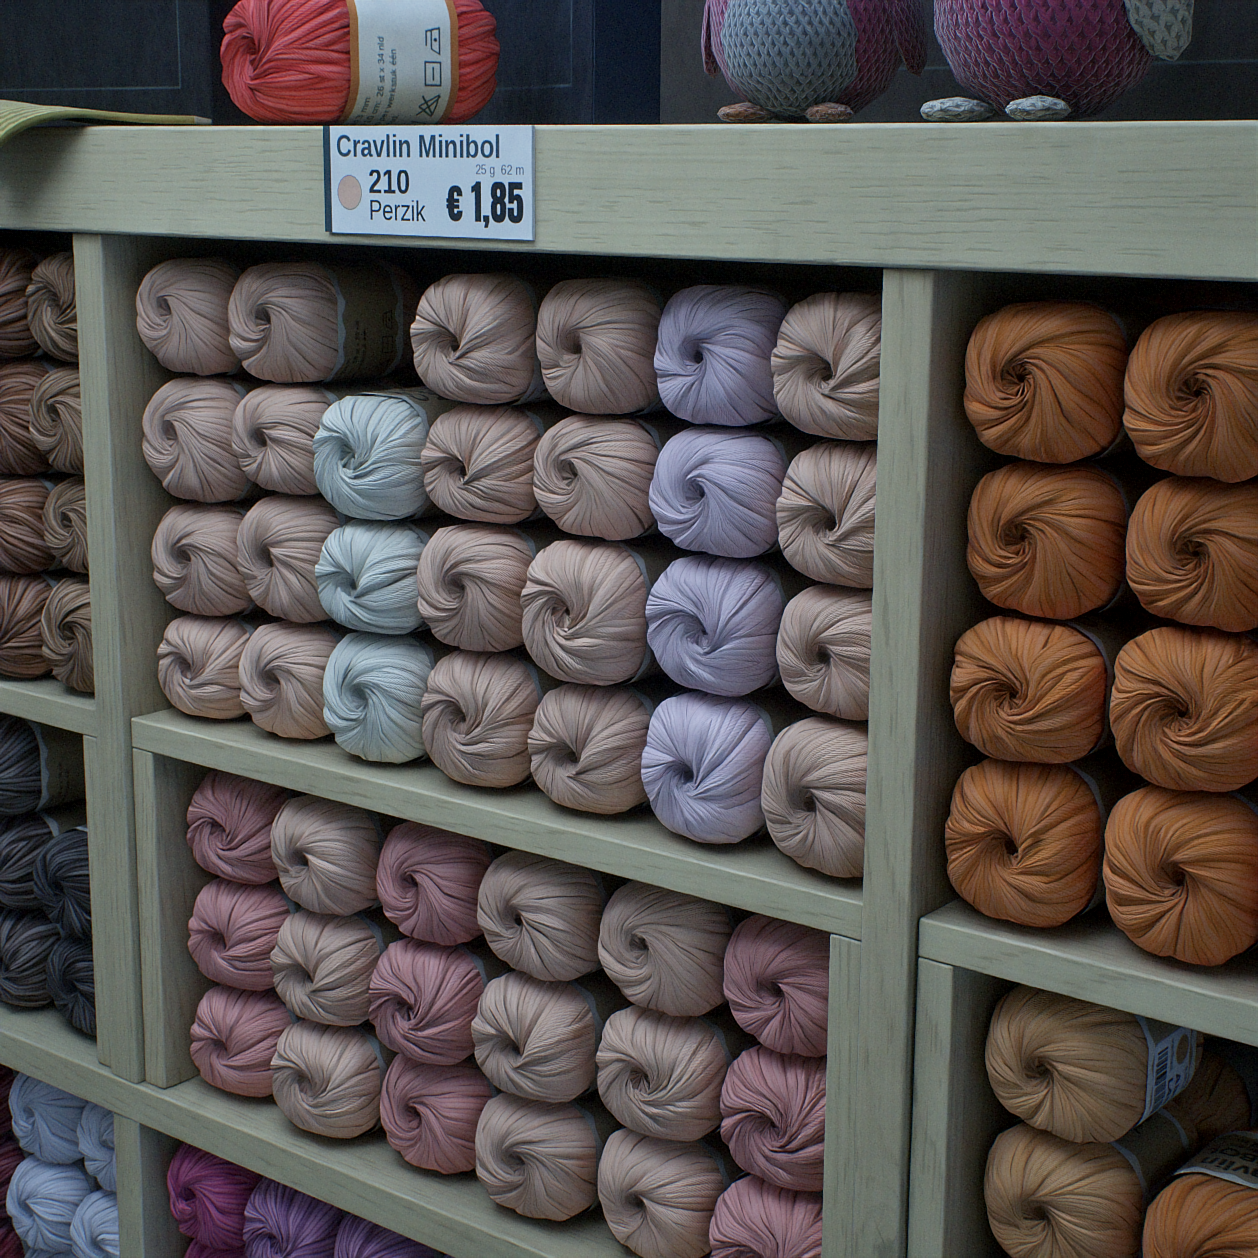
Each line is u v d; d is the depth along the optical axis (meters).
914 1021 0.627
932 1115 0.627
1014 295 0.614
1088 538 0.577
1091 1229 0.608
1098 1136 0.608
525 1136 0.737
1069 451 0.575
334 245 0.883
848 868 0.640
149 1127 0.870
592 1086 0.739
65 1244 0.937
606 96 0.800
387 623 0.744
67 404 0.831
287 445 0.761
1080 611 0.590
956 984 0.617
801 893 0.643
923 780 0.612
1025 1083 0.616
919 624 0.598
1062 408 0.567
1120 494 0.587
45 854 0.888
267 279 0.756
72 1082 0.888
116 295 0.800
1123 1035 0.603
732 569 0.660
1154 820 0.573
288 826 0.790
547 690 0.730
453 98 0.792
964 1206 0.640
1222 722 0.555
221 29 0.951
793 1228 0.673
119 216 0.778
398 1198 0.773
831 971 0.641
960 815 0.608
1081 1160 0.616
